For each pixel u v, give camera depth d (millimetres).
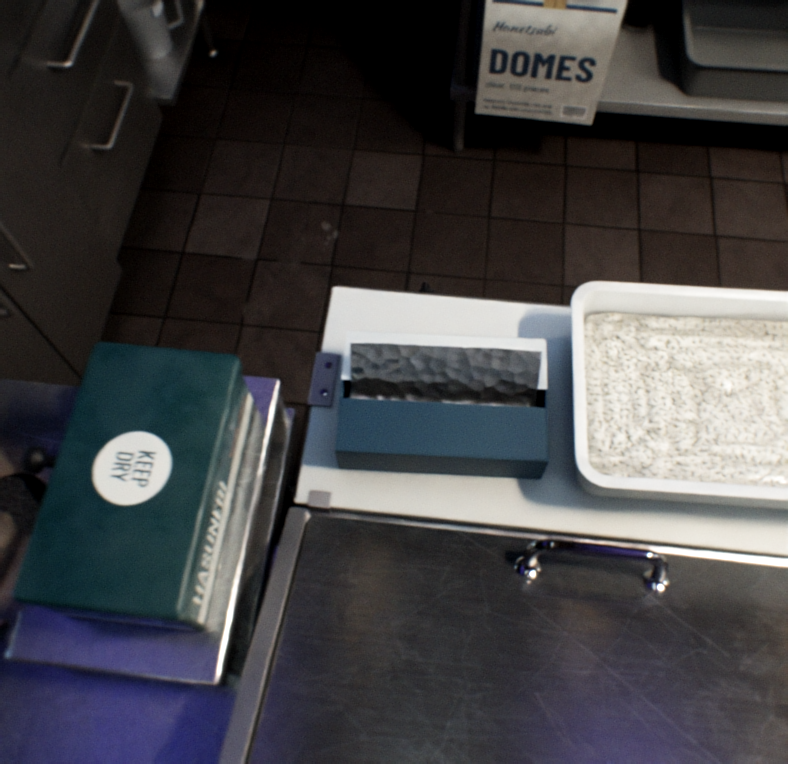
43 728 760
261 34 2522
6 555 837
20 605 813
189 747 751
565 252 2124
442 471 868
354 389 873
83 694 774
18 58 1486
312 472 881
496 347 882
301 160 2281
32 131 1499
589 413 854
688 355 884
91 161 1799
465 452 826
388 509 860
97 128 1813
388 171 2259
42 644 710
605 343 892
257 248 2142
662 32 2135
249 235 2162
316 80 2427
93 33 1752
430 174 2252
